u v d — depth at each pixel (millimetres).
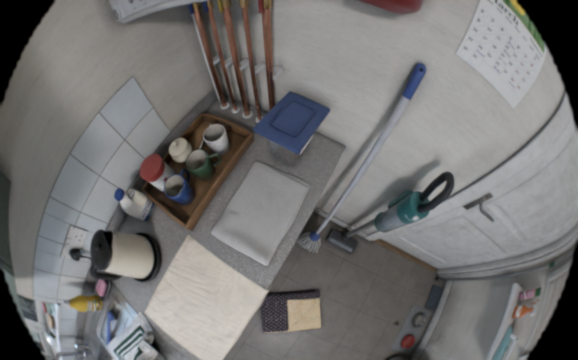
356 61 396
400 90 393
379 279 1315
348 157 758
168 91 552
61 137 236
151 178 511
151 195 578
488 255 685
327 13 313
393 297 1245
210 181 636
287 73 547
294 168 666
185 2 162
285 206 606
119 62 313
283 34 420
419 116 417
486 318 531
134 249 427
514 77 125
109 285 447
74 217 345
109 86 327
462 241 781
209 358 406
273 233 572
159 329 431
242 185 636
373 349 1067
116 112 394
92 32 167
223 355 416
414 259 1359
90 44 187
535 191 234
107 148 417
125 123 447
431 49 251
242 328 461
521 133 190
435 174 538
